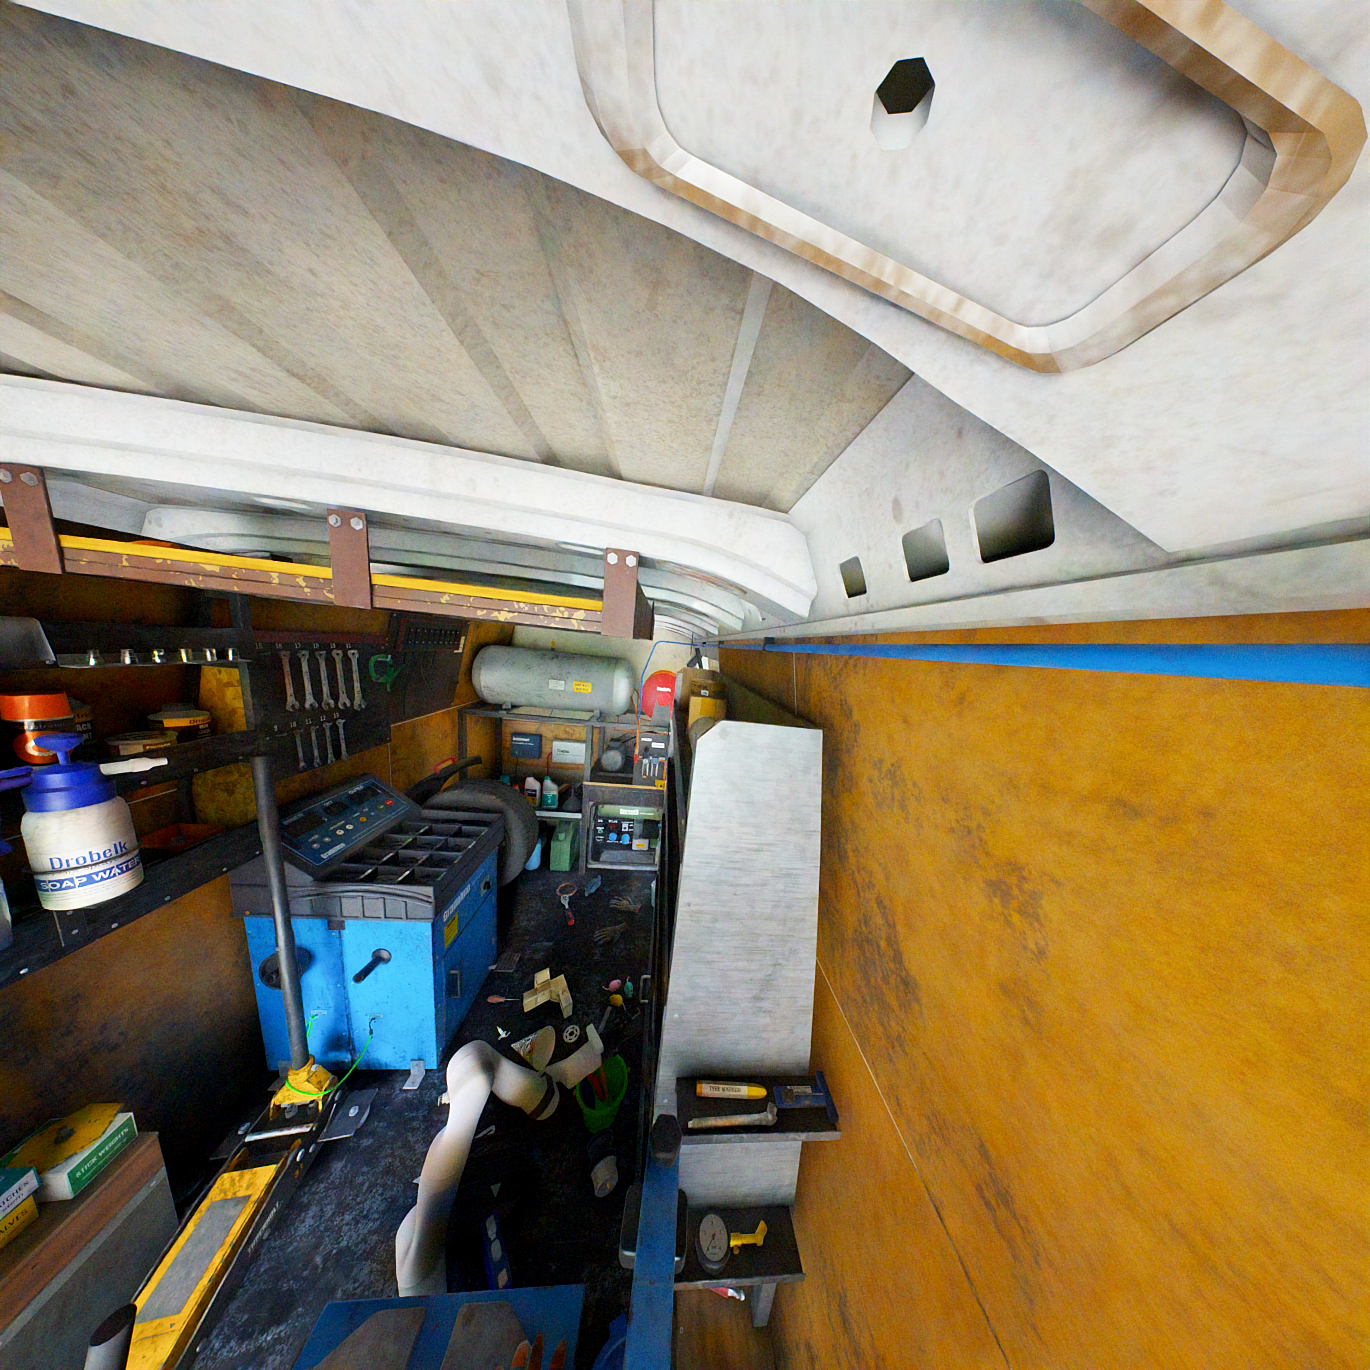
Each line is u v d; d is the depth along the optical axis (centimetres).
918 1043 36.7
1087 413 10.7
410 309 22.8
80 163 18.0
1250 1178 14.4
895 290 9.2
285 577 44.6
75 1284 74.1
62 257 22.3
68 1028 83.4
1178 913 15.7
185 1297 79.8
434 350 26.0
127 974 92.2
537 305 22.3
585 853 252.8
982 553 30.1
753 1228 61.4
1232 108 5.7
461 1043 144.6
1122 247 7.5
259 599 104.1
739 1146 60.6
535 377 28.8
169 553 43.0
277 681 111.1
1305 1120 12.9
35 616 68.6
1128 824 17.1
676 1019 54.0
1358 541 10.6
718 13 6.3
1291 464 9.6
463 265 20.4
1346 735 11.3
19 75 15.0
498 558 86.0
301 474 42.1
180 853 83.2
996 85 6.2
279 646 110.7
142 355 32.7
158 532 77.9
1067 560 18.6
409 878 122.8
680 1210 47.2
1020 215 7.5
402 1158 112.3
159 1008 99.1
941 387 11.8
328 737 128.5
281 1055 127.0
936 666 28.3
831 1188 55.2
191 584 43.8
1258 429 9.3
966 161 7.1
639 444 34.2
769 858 49.7
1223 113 5.7
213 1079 113.5
